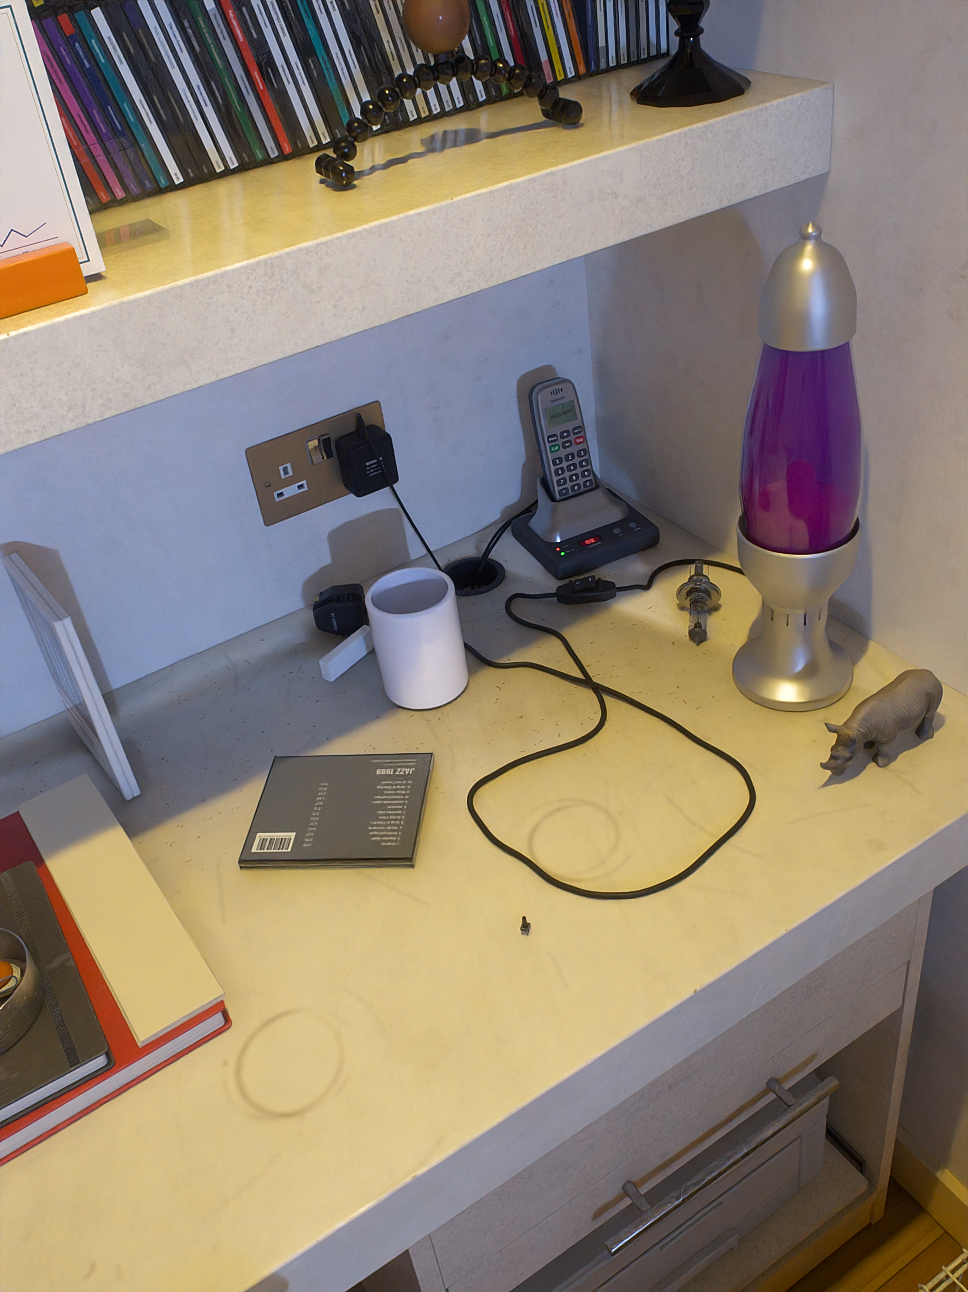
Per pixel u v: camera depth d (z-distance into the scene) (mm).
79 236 673
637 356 1217
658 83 873
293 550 1197
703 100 856
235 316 701
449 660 1052
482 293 1180
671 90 863
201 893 926
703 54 870
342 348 1124
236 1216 712
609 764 990
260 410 1107
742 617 1132
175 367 695
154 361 686
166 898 888
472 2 888
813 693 1011
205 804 1008
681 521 1271
